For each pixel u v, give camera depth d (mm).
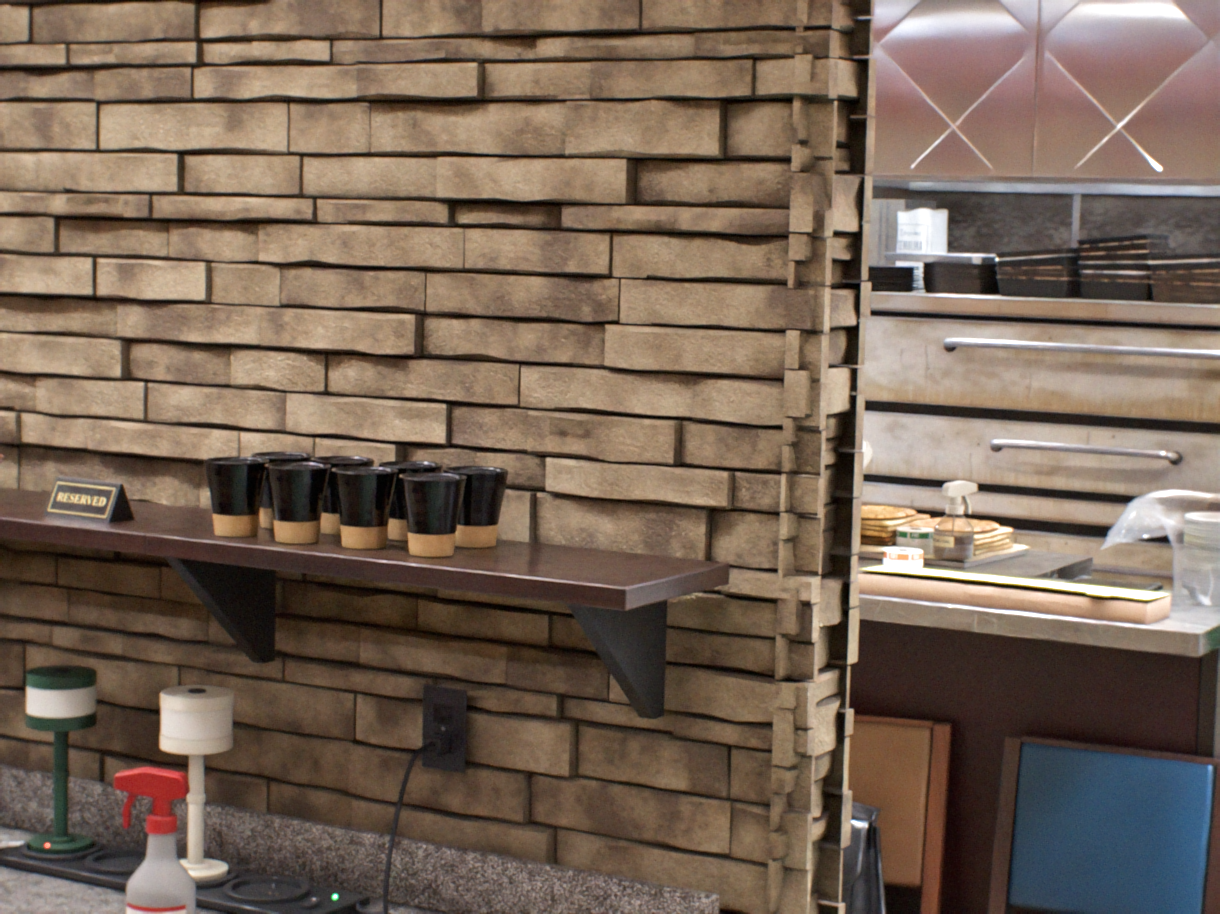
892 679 4924
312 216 3381
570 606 2924
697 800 3147
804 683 3052
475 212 3255
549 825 3272
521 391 3245
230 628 3347
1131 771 4608
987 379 7166
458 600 3325
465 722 3272
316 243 3379
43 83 3616
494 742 3275
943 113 6945
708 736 3118
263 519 3258
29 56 3606
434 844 3300
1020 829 4696
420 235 3286
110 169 3548
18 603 3728
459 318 3288
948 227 8471
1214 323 6819
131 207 3530
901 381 7305
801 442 3034
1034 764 4694
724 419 3074
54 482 3360
